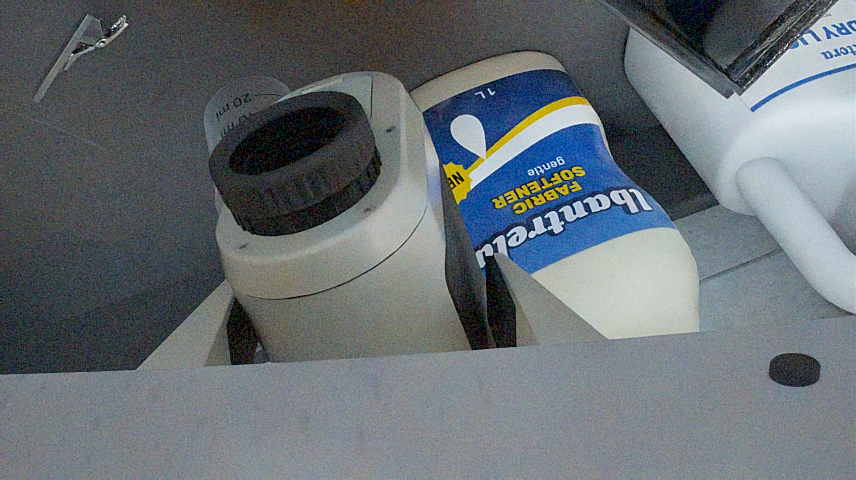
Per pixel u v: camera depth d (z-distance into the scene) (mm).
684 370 114
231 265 180
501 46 489
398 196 178
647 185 553
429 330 187
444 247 192
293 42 438
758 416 102
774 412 102
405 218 179
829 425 98
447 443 100
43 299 494
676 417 103
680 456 95
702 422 101
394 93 211
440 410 108
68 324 506
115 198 464
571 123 460
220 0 406
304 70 452
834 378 109
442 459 97
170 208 483
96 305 513
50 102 409
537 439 100
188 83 432
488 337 216
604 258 407
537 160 447
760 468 91
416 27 459
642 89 511
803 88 436
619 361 118
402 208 179
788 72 442
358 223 173
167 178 468
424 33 464
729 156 450
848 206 458
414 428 104
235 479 94
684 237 550
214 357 169
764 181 440
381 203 176
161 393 114
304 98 192
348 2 433
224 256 181
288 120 192
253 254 175
